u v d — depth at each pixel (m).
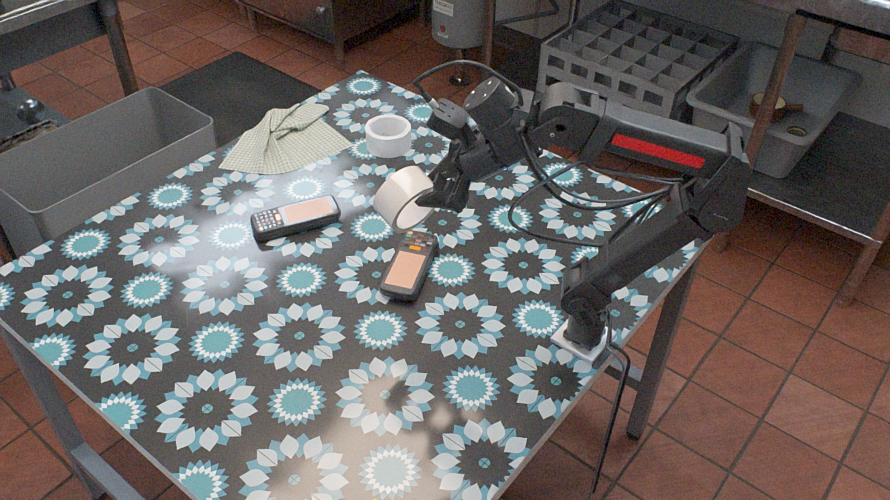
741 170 0.978
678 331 2.263
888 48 1.925
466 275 1.407
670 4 2.961
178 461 1.109
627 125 0.985
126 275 1.396
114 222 1.507
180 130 2.100
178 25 3.717
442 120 1.040
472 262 1.433
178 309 1.334
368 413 1.175
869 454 1.955
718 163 0.995
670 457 1.941
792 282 2.426
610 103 1.002
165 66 3.414
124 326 1.303
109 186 1.777
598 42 2.716
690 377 2.138
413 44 3.598
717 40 2.915
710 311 2.326
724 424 2.018
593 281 1.168
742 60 2.630
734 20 2.833
